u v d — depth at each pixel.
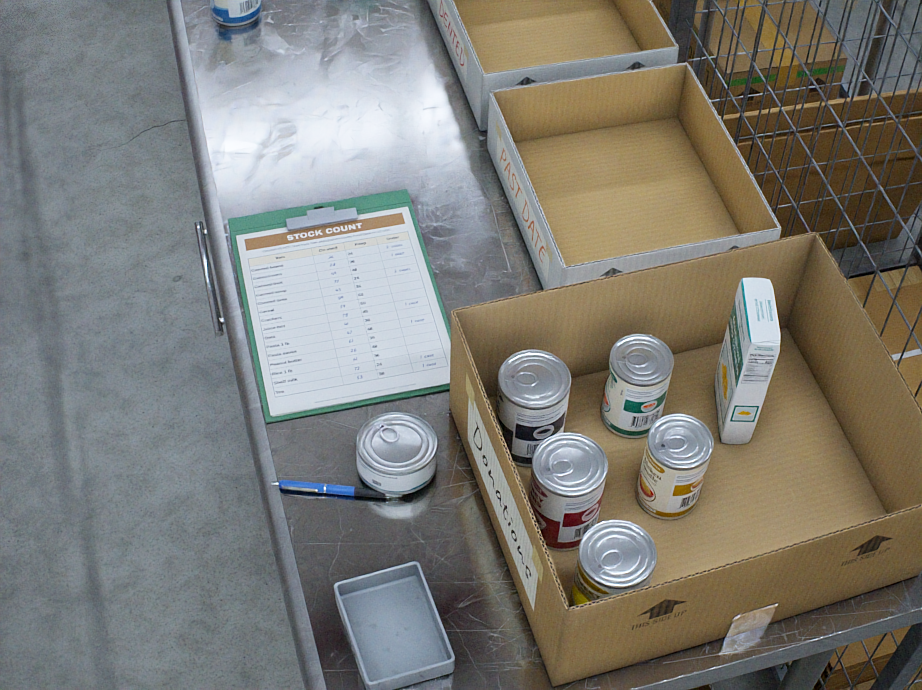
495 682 1.348
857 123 2.446
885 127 2.469
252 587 2.383
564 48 1.942
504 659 1.364
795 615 1.398
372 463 1.456
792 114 2.378
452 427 1.539
